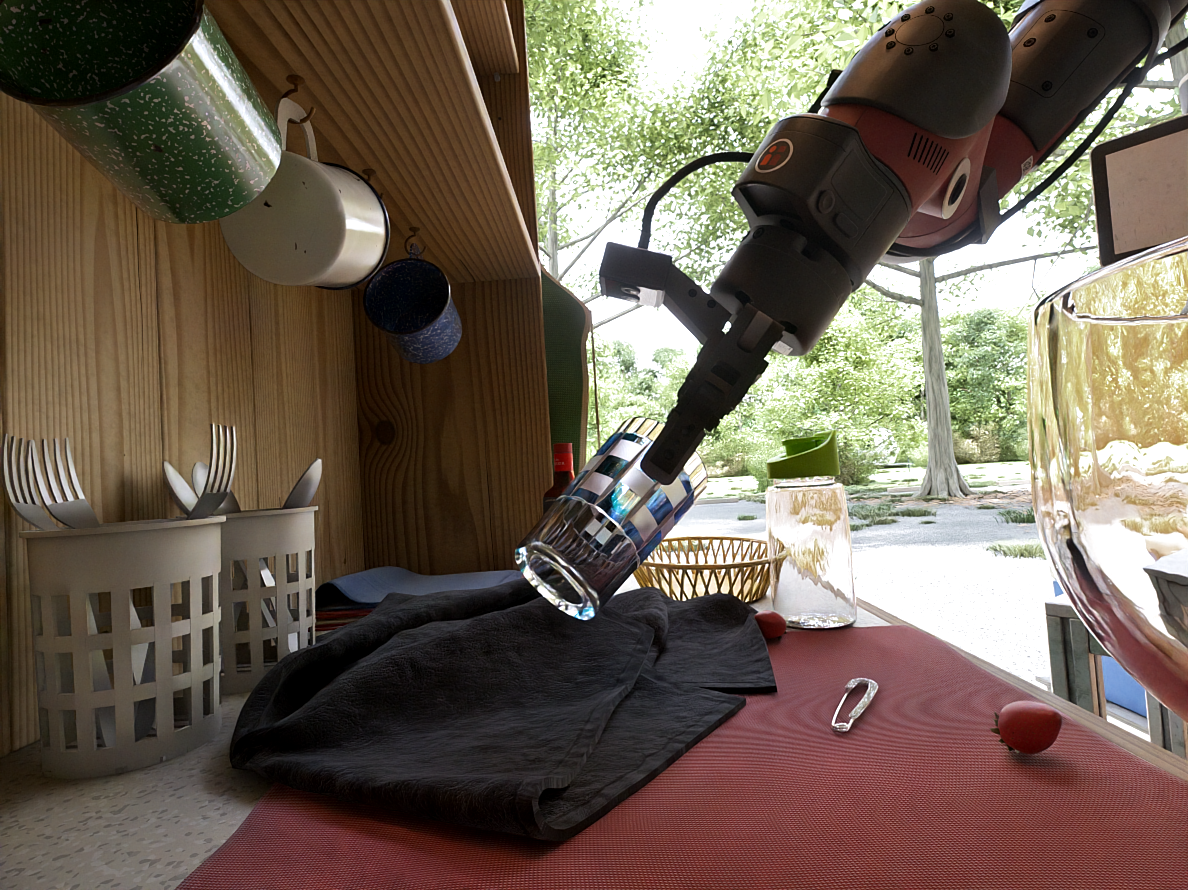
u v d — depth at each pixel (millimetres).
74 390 442
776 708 377
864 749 316
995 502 13012
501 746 327
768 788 284
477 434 940
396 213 693
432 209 689
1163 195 781
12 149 407
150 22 315
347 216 427
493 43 886
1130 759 289
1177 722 921
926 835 242
